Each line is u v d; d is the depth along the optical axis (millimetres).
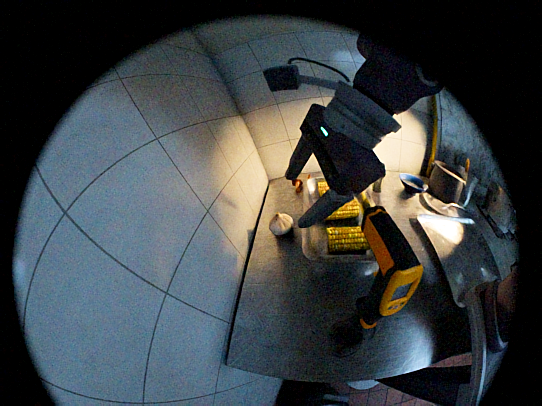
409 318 157
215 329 229
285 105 276
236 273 308
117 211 88
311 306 236
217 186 247
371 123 57
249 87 220
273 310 254
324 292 241
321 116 89
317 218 185
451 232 167
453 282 128
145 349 107
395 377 279
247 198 369
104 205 72
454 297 116
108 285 81
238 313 273
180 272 173
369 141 74
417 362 112
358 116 57
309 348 199
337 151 93
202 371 181
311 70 136
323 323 214
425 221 219
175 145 139
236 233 314
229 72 158
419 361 110
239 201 328
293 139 387
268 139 400
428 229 207
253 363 211
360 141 78
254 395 330
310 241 270
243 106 287
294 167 207
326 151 107
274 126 352
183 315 170
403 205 272
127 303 100
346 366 164
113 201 81
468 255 116
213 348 216
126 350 85
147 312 121
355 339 181
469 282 98
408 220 245
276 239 345
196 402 147
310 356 192
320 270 266
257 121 339
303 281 266
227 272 277
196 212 201
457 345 72
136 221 111
